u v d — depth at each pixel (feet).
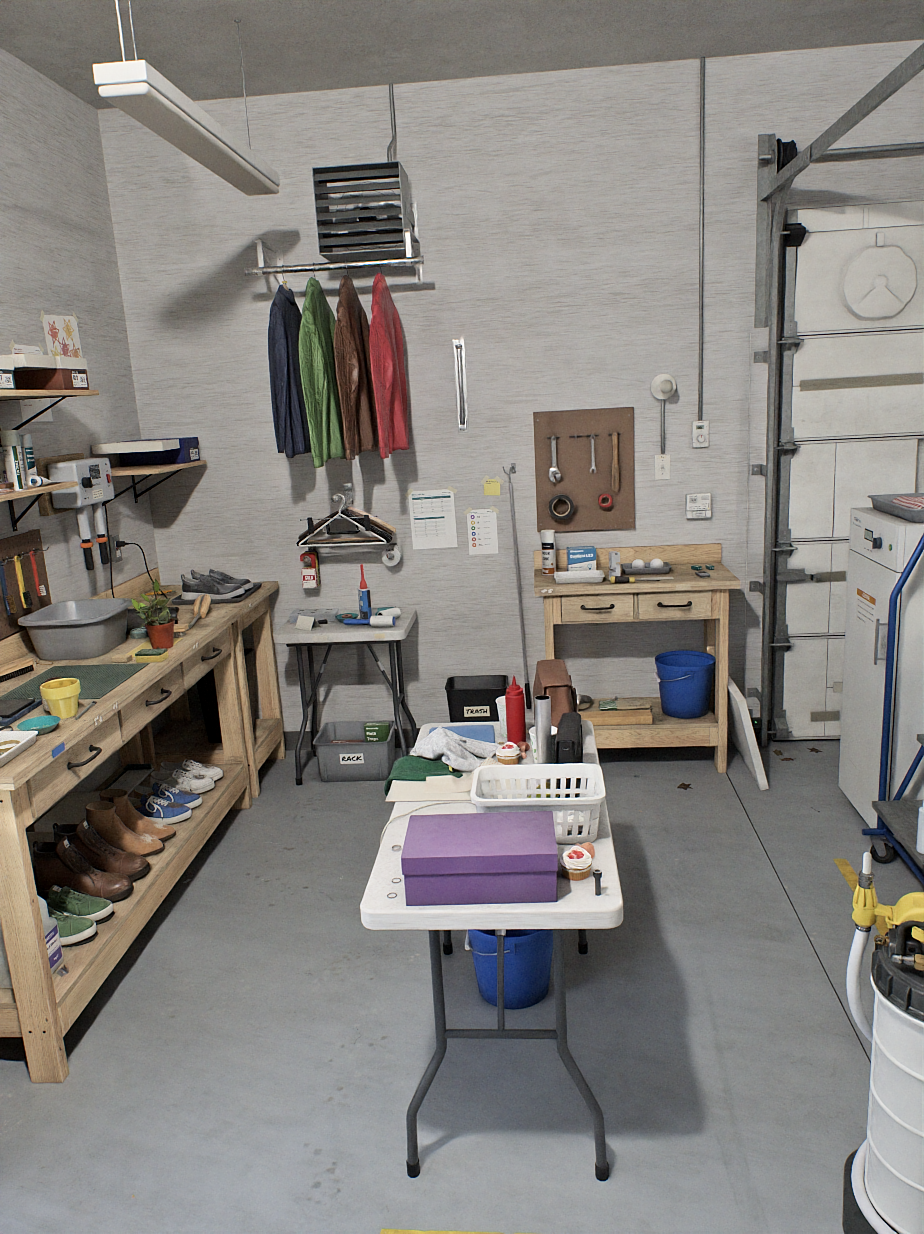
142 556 14.384
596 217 13.226
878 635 10.689
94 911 9.200
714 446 13.860
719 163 12.939
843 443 13.548
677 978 9.028
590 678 14.869
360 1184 6.858
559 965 6.523
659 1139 7.116
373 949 9.780
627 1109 7.428
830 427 13.507
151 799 11.418
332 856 11.830
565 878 6.294
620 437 13.851
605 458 13.941
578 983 9.035
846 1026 8.235
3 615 10.482
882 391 13.335
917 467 13.674
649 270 13.341
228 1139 7.348
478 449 14.135
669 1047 8.096
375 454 14.272
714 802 12.753
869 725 11.411
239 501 14.611
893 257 12.847
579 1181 6.779
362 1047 8.308
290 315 12.678
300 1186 6.869
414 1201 6.687
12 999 8.096
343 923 10.298
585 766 7.180
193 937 10.187
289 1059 8.207
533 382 13.837
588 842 6.539
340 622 13.944
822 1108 7.329
